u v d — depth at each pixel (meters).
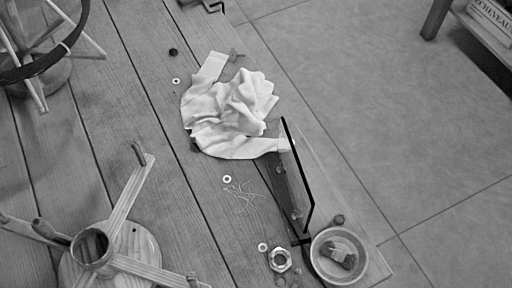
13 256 0.933
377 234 1.737
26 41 1.137
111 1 1.337
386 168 1.888
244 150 1.067
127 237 0.928
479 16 2.038
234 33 1.272
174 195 1.009
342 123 2.005
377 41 2.268
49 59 0.960
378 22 2.339
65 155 1.061
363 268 0.905
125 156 1.060
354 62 2.194
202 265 0.927
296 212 0.942
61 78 1.154
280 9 2.385
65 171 1.038
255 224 0.974
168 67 1.204
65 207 0.992
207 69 1.197
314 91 2.098
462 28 2.320
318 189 1.019
